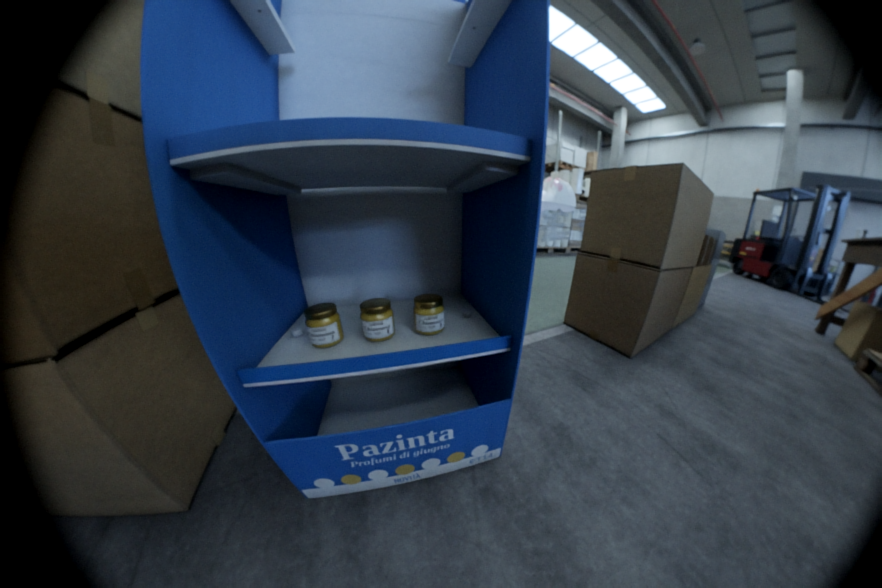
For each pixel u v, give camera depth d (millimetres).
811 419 376
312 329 330
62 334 107
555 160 7505
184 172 155
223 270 232
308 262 485
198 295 188
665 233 650
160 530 191
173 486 234
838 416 337
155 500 205
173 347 326
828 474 217
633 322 798
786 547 155
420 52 373
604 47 4085
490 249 415
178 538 196
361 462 341
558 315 1259
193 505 258
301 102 347
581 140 8676
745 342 908
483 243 445
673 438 462
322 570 236
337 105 374
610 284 869
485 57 317
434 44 372
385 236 522
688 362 780
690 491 328
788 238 2417
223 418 443
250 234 293
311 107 359
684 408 552
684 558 221
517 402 631
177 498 231
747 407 502
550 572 252
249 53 208
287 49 260
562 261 3242
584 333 1042
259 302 315
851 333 620
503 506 363
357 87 371
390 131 201
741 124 4347
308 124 173
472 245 510
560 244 4139
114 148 164
